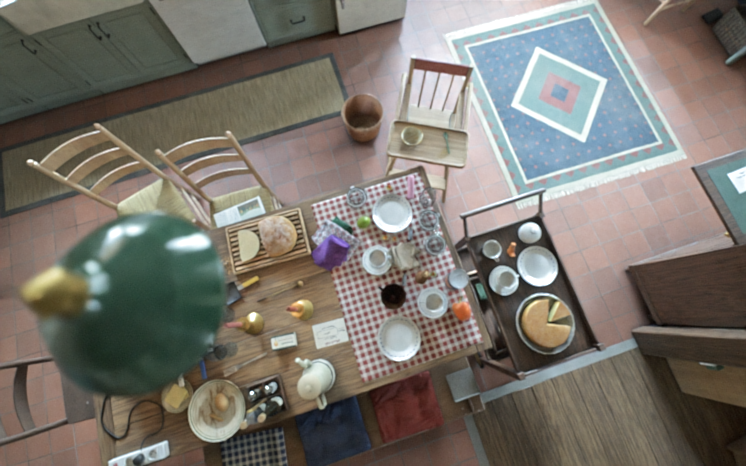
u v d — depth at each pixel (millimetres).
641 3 2899
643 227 2426
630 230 2422
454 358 1523
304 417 1715
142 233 595
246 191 2039
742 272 1604
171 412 1480
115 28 2232
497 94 2690
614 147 2572
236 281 1614
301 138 2619
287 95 2706
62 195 2522
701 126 2614
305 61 2781
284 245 1547
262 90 2719
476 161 2560
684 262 1885
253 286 1608
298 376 1511
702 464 2063
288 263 1633
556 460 2080
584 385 2181
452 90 2708
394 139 1762
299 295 1596
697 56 2767
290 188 2522
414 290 1596
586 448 2094
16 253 2425
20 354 2259
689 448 2086
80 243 585
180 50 2534
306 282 1610
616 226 2430
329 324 1563
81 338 516
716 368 1758
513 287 1642
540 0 2915
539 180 2514
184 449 1445
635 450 2088
